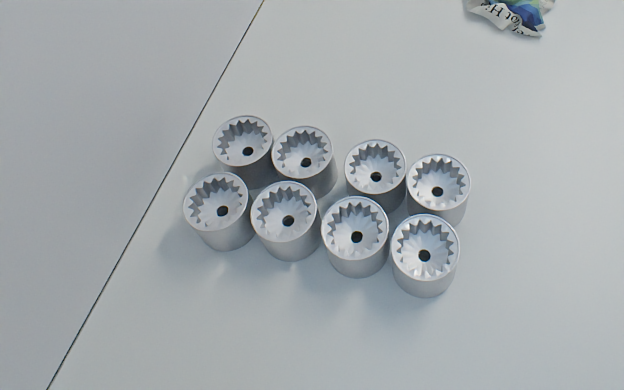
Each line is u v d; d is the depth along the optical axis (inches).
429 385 14.40
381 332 15.21
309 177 16.33
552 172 18.04
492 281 15.97
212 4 19.17
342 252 14.93
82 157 14.19
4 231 12.18
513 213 17.22
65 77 13.07
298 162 17.48
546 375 14.47
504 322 15.29
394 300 15.72
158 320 15.56
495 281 15.97
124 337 15.31
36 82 12.25
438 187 16.91
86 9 13.31
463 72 20.65
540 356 14.74
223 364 14.83
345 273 15.91
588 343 14.91
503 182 17.87
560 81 20.28
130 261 16.61
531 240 16.68
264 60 21.26
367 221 16.22
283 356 14.91
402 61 21.05
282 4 23.09
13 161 12.05
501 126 19.16
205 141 19.11
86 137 14.19
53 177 13.32
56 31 12.53
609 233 16.75
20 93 11.88
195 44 18.58
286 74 20.81
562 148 18.57
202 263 16.51
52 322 14.28
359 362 14.77
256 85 20.53
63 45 12.81
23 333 13.35
